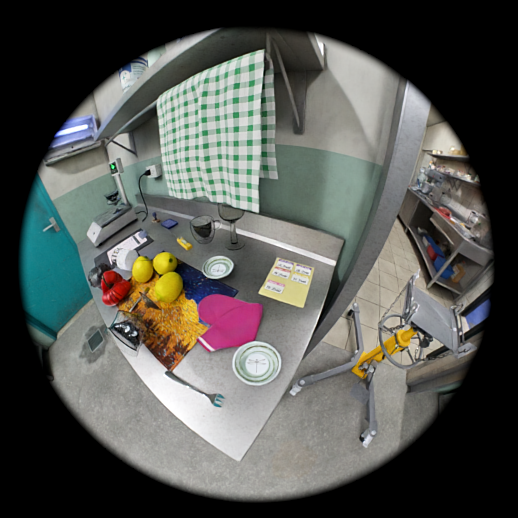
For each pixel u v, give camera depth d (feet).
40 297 2.368
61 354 2.480
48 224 2.318
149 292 1.421
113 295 1.195
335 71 0.611
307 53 0.472
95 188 3.263
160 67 0.508
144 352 0.976
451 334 1.101
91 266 1.715
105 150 2.980
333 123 0.933
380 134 0.784
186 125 0.886
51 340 2.578
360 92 0.644
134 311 1.240
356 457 1.444
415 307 1.288
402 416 1.799
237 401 0.790
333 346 3.548
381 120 0.707
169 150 1.087
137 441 1.600
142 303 1.317
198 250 1.918
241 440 0.592
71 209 2.770
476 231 2.502
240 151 0.860
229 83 0.564
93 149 2.628
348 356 3.283
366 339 3.549
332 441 1.823
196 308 1.319
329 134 1.017
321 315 2.491
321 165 1.244
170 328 1.159
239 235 2.139
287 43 0.402
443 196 4.798
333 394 2.633
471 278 3.142
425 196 6.291
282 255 1.836
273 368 0.931
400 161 0.677
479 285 2.667
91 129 2.248
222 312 1.282
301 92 0.845
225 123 0.777
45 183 1.802
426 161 11.059
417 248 6.823
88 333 3.296
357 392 1.972
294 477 1.354
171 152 1.101
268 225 1.903
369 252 1.224
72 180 2.479
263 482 1.311
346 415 2.201
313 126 1.034
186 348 1.047
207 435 0.600
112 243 2.156
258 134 0.747
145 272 1.390
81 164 2.521
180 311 1.287
